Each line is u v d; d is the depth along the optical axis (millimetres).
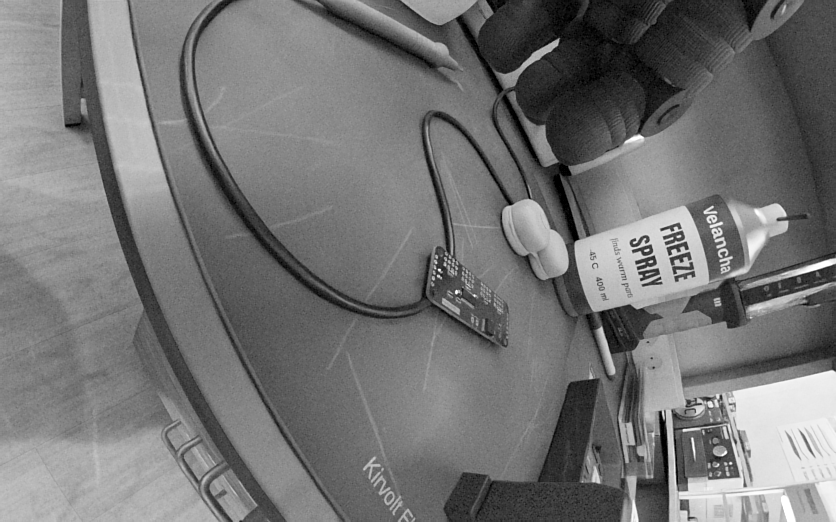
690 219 188
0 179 388
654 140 438
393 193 128
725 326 440
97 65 55
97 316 503
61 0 280
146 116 64
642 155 456
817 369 323
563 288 247
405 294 117
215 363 64
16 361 361
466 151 197
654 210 470
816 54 204
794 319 363
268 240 78
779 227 157
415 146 152
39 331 407
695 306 320
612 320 382
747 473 1115
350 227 106
